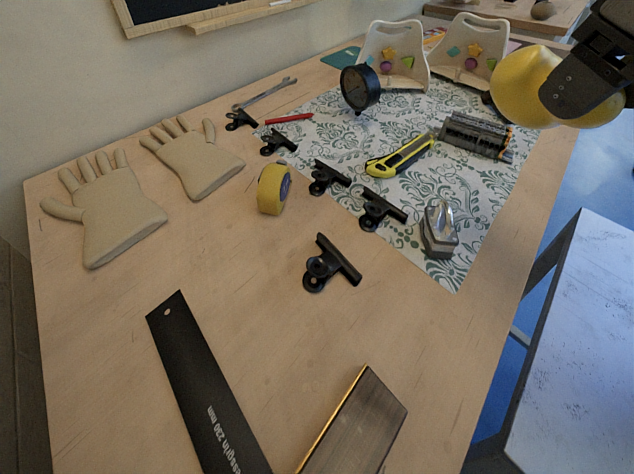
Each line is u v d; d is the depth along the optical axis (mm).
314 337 303
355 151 542
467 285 341
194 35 638
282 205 432
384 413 242
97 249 373
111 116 582
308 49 926
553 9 1074
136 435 248
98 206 428
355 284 345
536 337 421
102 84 548
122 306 332
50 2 451
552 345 403
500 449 331
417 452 236
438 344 295
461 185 467
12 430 334
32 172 525
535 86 263
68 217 421
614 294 454
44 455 359
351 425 237
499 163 506
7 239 539
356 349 293
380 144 557
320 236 383
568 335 412
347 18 1006
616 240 529
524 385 370
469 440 241
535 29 1104
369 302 329
